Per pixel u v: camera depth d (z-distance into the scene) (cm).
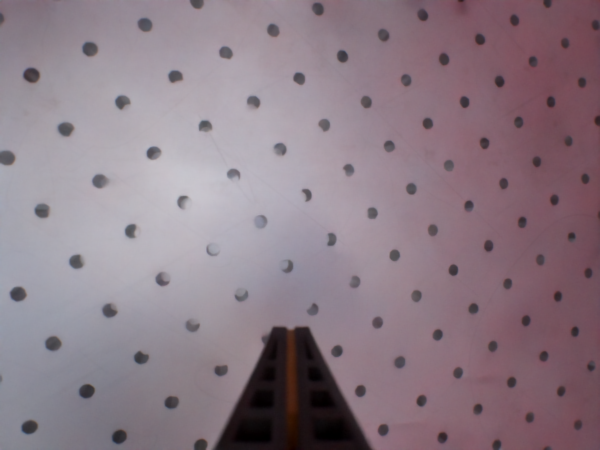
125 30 15.6
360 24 18.0
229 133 16.6
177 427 16.4
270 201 17.1
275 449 5.5
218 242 16.6
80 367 15.4
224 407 16.8
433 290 19.1
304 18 17.3
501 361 20.2
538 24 20.3
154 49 15.9
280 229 17.2
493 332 20.0
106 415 15.7
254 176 16.9
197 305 16.5
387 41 18.3
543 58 20.4
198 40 16.3
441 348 19.3
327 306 17.8
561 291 21.0
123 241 15.7
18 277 14.9
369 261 18.3
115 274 15.7
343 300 18.0
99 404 15.6
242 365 17.0
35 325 15.0
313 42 17.4
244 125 16.8
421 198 18.9
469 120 19.4
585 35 21.0
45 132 15.0
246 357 17.0
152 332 16.0
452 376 19.5
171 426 16.3
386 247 18.5
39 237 15.0
